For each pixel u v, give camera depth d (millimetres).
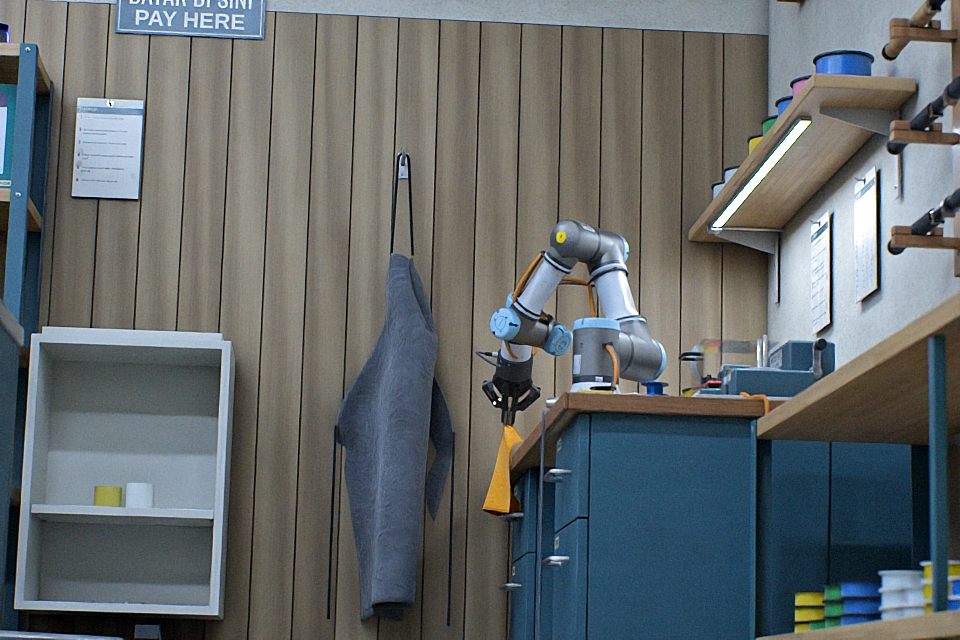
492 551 4696
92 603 4372
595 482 3501
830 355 3820
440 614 4665
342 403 4702
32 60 4502
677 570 3485
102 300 4733
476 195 4833
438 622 4662
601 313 4804
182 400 4700
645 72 4907
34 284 4721
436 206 4820
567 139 4868
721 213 4534
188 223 4776
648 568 3482
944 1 3253
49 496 4645
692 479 3512
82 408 4682
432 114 4856
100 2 4850
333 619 4648
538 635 3667
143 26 4842
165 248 4763
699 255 4842
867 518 3521
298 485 4693
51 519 4570
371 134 4839
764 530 3412
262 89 4840
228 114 4825
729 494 3512
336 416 4724
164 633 4619
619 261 4188
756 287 4838
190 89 4829
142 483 4485
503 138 4858
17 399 4683
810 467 3529
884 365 2675
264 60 4852
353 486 4694
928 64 3584
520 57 4898
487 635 4664
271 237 4783
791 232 4610
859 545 3512
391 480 4525
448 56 4882
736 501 3511
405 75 4868
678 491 3507
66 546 4629
